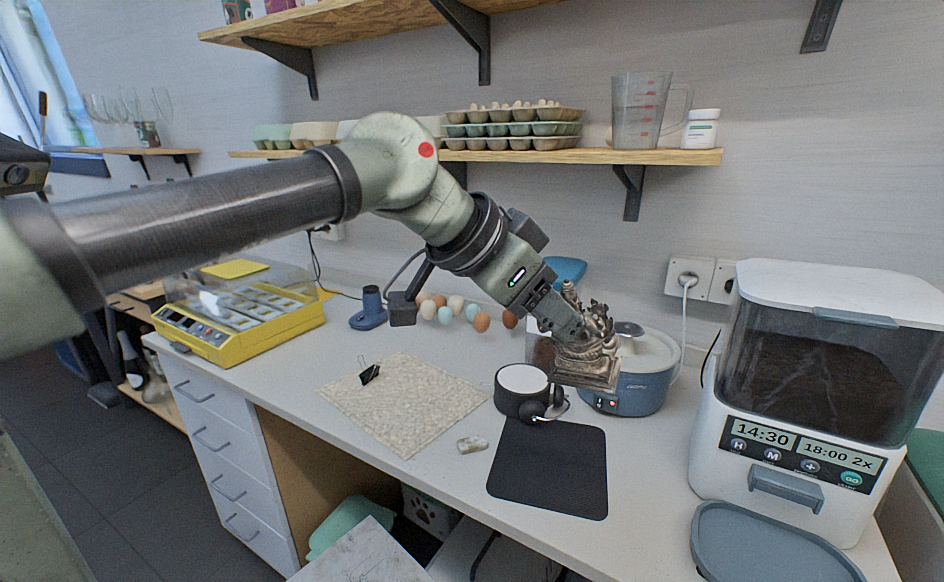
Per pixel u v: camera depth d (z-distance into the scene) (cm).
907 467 60.3
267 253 170.9
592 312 38.3
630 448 69.0
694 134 66.9
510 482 62.2
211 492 137.2
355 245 140.1
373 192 24.4
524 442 70.3
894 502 64.9
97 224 15.4
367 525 65.8
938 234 66.8
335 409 80.4
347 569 59.2
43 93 165.9
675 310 91.7
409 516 154.2
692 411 77.8
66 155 257.2
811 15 65.2
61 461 187.9
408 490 148.5
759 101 71.8
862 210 70.0
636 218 88.8
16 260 13.2
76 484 175.1
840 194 70.7
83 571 32.9
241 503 124.0
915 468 58.2
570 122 76.0
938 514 53.2
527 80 90.9
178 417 189.8
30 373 259.5
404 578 57.8
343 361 97.6
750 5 68.4
